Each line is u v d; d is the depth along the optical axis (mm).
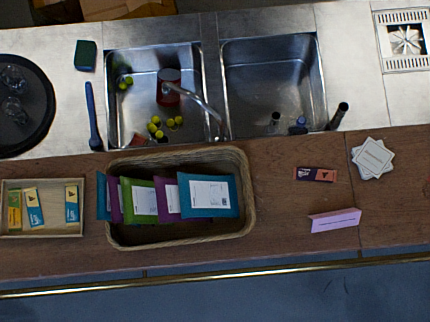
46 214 1911
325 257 2969
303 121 1924
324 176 1927
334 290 2929
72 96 2205
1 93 2206
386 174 1937
